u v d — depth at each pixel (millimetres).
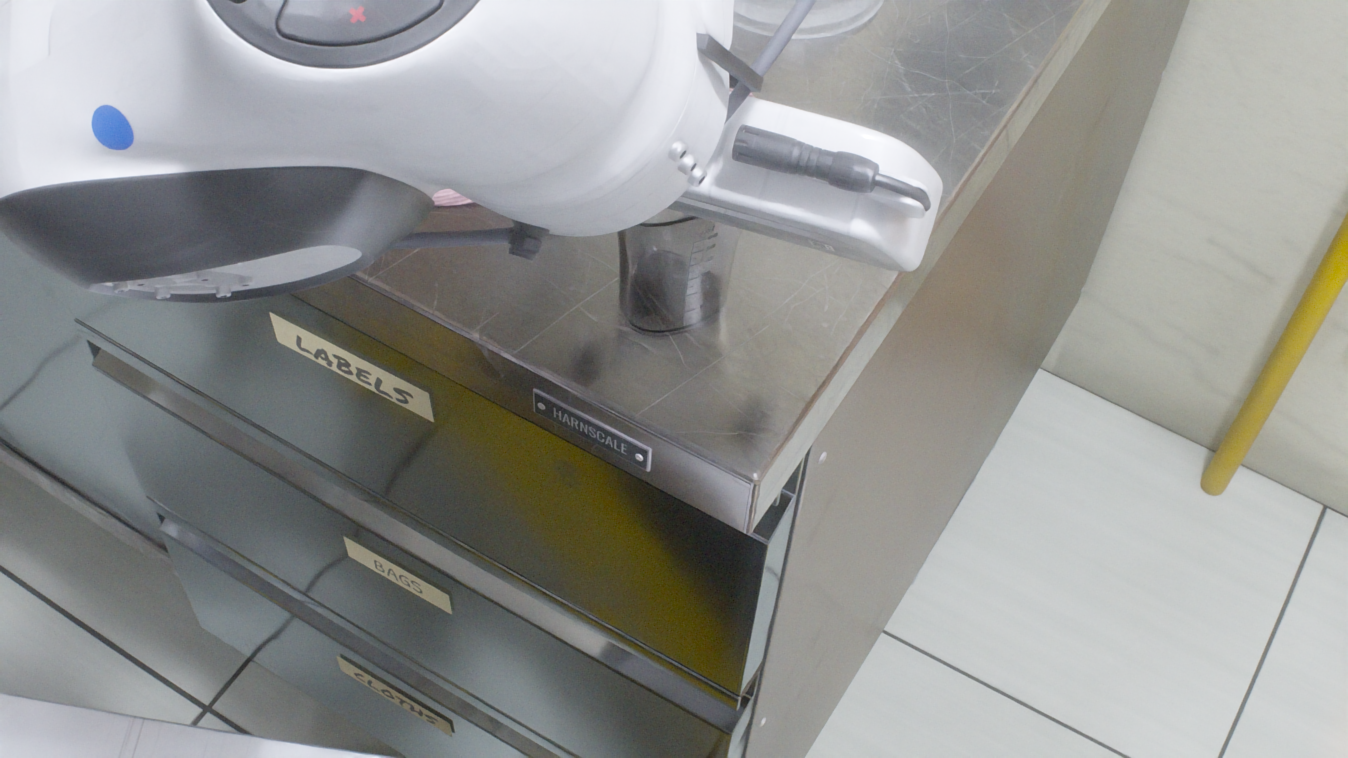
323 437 883
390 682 1129
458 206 696
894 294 684
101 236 369
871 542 988
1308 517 1562
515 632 933
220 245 370
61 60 356
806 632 921
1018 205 887
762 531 707
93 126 354
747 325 662
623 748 974
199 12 319
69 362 1120
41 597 1462
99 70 348
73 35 353
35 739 720
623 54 367
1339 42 1199
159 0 331
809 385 644
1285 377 1409
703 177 464
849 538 893
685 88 422
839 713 1422
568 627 907
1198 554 1533
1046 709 1429
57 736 721
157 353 932
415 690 1111
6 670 1413
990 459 1594
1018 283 1050
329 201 367
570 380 642
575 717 979
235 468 994
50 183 363
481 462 798
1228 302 1456
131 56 341
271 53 314
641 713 919
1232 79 1281
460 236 475
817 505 755
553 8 328
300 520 995
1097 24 853
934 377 899
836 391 668
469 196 435
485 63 324
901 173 495
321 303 705
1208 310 1477
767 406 637
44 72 359
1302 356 1388
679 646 827
